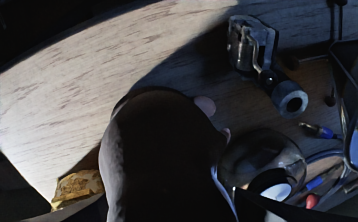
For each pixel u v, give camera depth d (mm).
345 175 338
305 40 195
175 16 171
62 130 211
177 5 166
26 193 701
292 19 183
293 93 158
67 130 212
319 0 174
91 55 177
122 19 165
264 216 83
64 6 809
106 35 170
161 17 169
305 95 161
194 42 185
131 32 172
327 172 318
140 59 186
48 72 177
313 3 175
